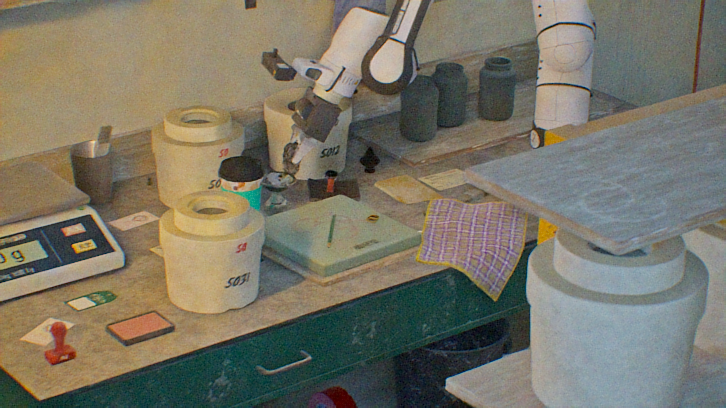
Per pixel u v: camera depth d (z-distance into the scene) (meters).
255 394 3.026
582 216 1.626
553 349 1.734
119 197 3.450
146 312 2.955
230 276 2.960
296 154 3.357
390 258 3.186
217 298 2.972
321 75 3.310
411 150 3.688
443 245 3.264
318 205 3.338
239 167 3.269
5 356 2.826
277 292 3.069
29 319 2.949
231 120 3.461
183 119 3.411
